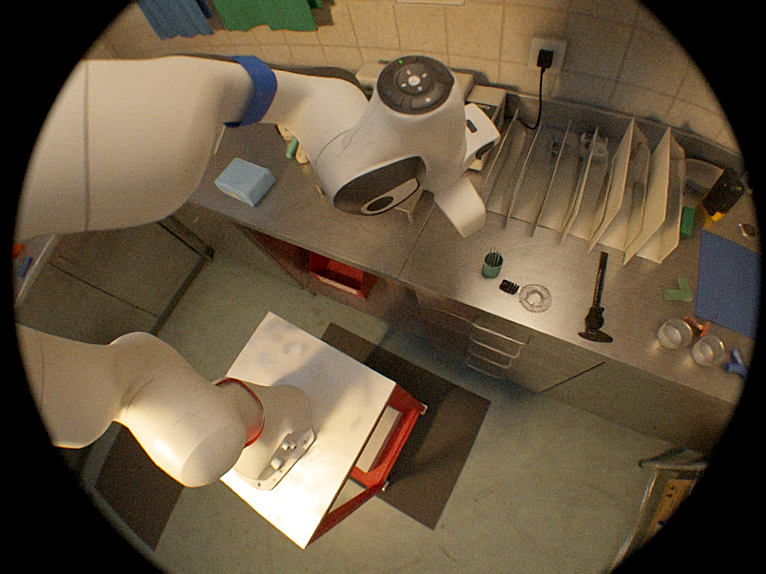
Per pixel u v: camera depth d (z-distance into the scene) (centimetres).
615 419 114.3
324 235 89.5
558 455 128.9
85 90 13.8
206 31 106.5
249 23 96.4
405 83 28.1
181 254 185.9
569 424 133.3
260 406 52.7
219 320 189.8
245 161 101.1
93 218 16.9
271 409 56.0
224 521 139.6
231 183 97.7
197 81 20.8
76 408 24.4
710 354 57.8
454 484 131.4
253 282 197.3
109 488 153.9
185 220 156.4
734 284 62.0
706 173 75.5
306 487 62.1
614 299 67.3
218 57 25.7
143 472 155.8
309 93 33.4
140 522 143.2
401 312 157.1
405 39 90.5
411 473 136.5
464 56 87.5
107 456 162.9
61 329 134.3
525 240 77.5
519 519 121.1
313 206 95.0
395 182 33.1
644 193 67.7
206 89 21.5
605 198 69.1
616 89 74.8
